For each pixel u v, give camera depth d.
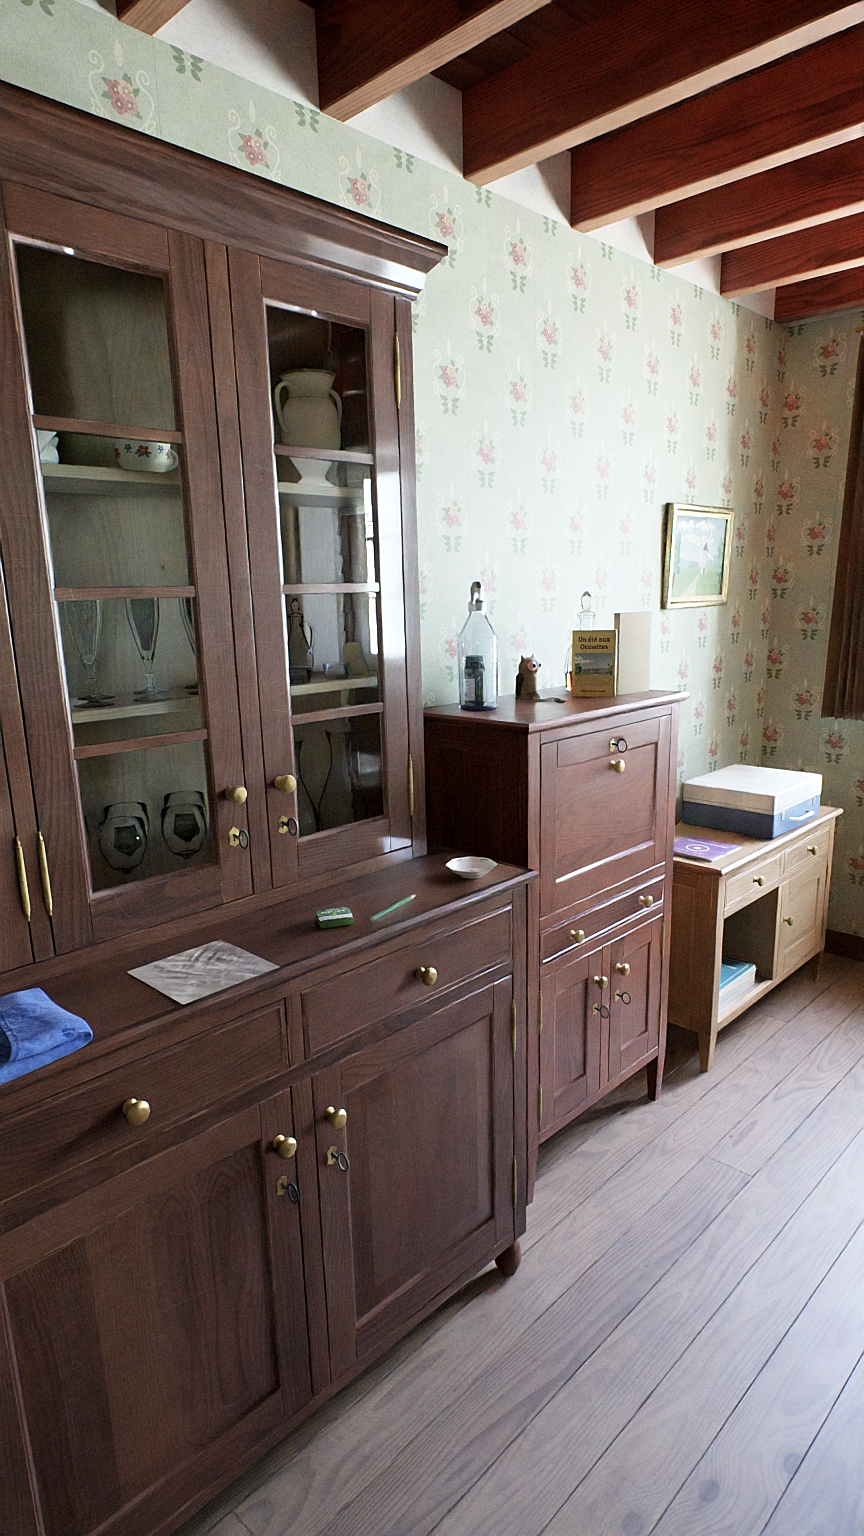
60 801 1.301
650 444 2.768
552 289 2.328
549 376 2.370
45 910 1.309
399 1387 1.713
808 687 3.518
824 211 2.297
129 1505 1.298
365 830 1.756
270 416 1.464
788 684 3.572
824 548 3.379
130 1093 1.195
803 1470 1.534
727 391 3.066
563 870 2.097
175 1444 1.341
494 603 2.342
